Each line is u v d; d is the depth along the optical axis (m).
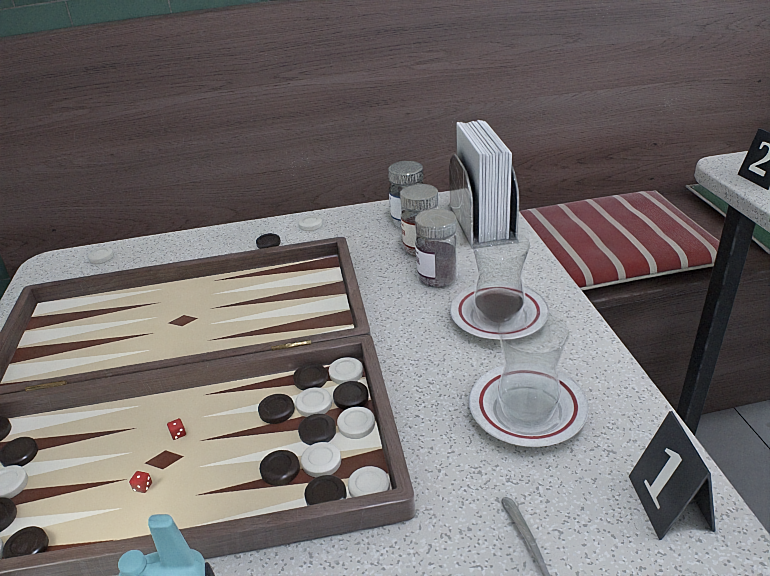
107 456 0.550
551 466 0.519
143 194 1.382
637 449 0.526
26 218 1.359
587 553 0.451
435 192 0.769
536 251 0.797
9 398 0.592
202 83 1.298
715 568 0.432
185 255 0.852
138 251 0.871
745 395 1.524
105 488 0.520
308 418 0.561
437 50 1.349
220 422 0.576
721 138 1.562
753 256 1.331
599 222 1.399
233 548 0.465
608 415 0.560
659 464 0.467
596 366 0.614
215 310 0.725
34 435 0.577
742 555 0.438
